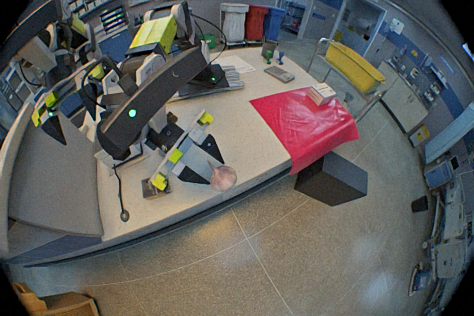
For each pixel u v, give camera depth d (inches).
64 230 5.78
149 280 29.21
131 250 32.80
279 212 41.99
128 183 14.69
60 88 3.84
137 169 15.59
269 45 26.06
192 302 27.68
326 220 40.78
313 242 37.55
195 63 4.89
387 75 63.16
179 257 34.19
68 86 4.15
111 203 13.30
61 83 3.55
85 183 11.57
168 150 8.89
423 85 38.69
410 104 52.76
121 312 20.00
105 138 5.59
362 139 58.59
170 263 32.98
